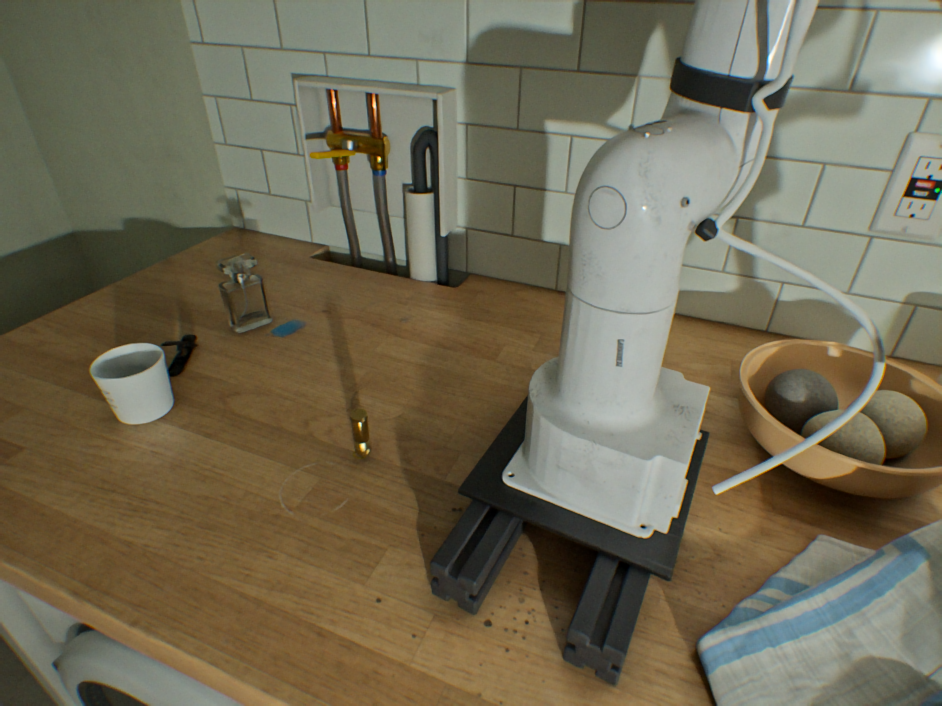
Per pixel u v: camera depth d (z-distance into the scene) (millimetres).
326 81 802
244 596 437
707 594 447
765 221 716
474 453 575
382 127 843
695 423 435
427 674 391
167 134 1028
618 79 697
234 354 715
